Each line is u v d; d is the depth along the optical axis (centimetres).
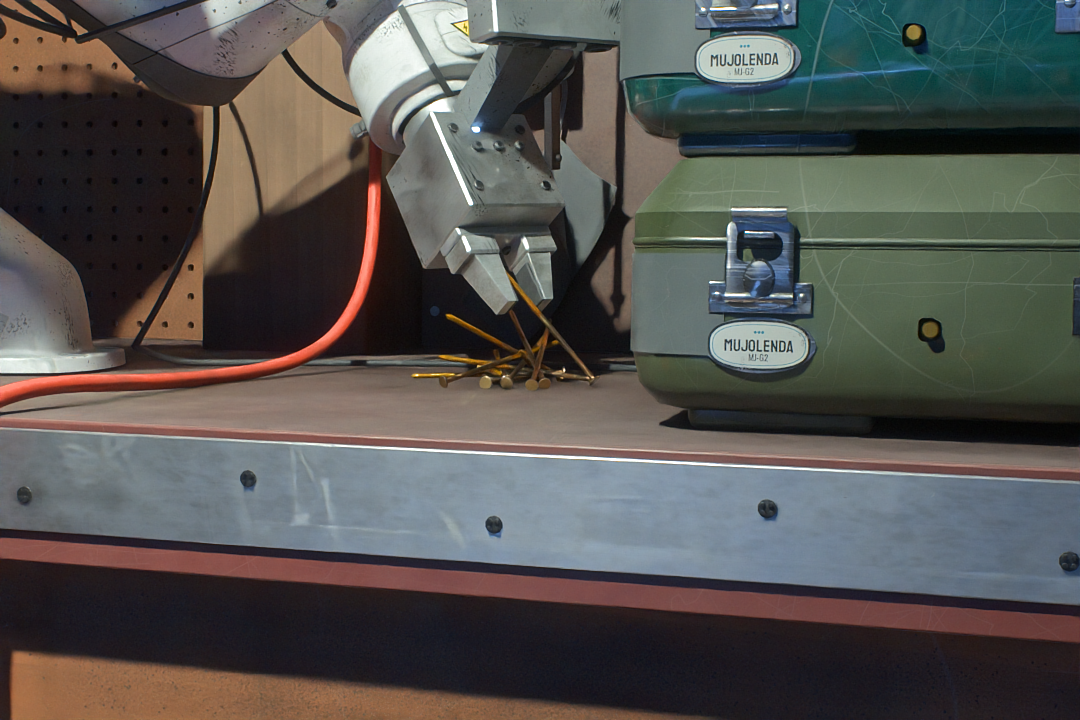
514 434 58.1
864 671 55.2
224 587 62.5
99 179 132.7
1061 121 56.0
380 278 116.3
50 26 77.8
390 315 118.6
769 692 56.2
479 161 82.7
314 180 114.1
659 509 53.7
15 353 86.9
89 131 132.8
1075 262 54.6
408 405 70.1
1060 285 54.8
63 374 87.2
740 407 59.3
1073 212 54.5
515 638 59.0
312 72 113.7
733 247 57.5
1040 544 50.1
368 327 114.2
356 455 56.9
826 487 52.0
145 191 131.5
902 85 56.8
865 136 59.4
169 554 59.7
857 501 51.7
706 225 58.2
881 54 56.8
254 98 115.2
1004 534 50.4
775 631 56.0
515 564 55.3
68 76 133.1
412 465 56.3
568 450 54.9
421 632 60.1
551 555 54.9
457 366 95.7
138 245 131.9
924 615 51.6
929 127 57.6
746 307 57.5
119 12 81.0
